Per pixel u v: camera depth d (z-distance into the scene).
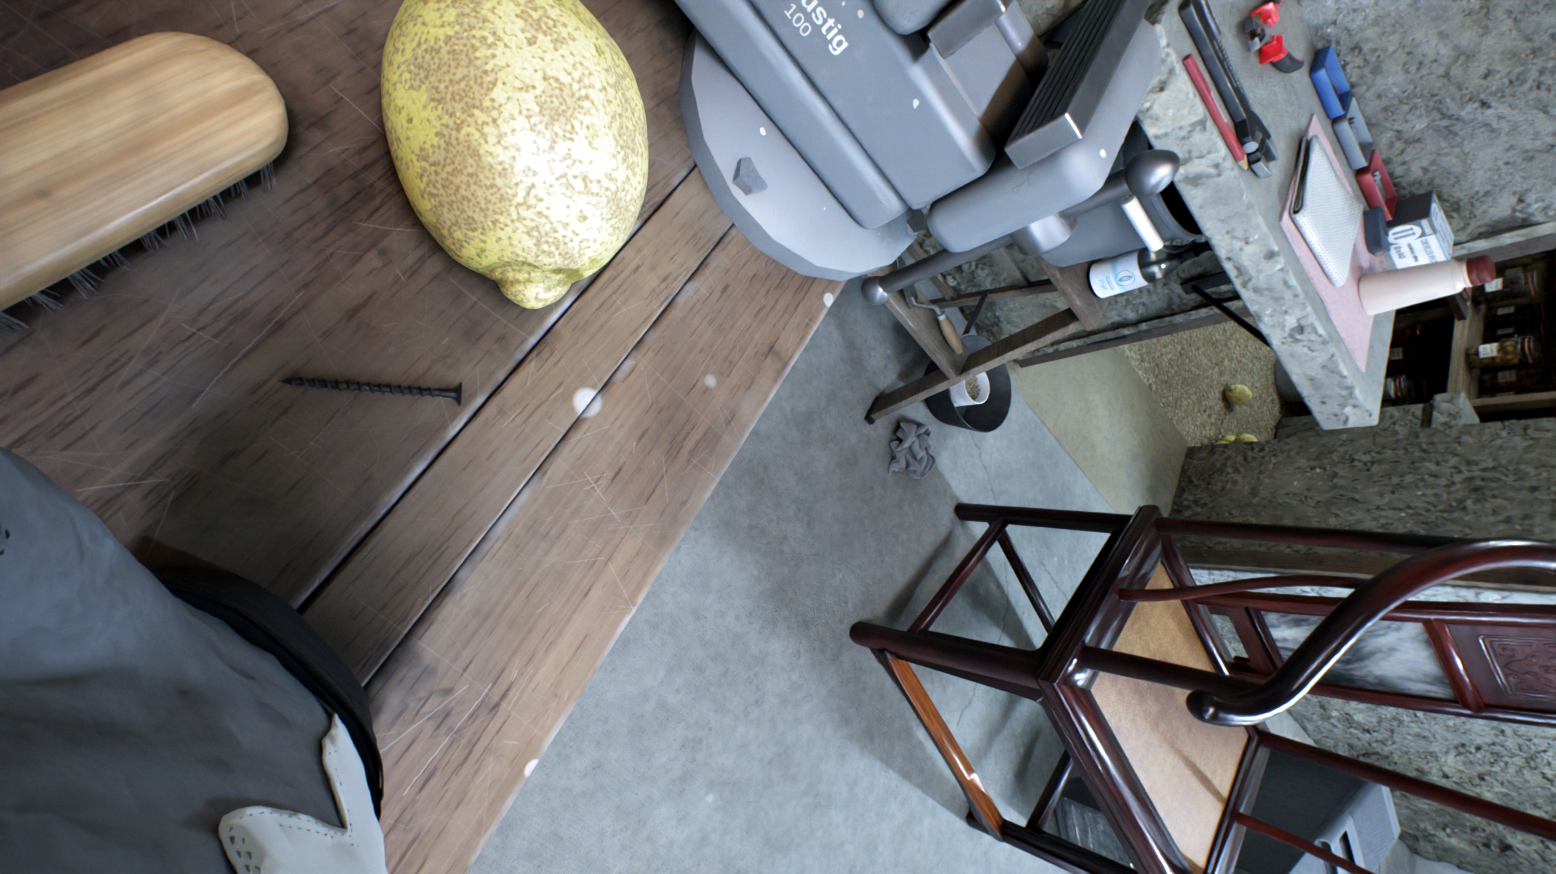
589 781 1.083
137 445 0.169
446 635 0.202
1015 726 1.684
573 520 0.228
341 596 0.189
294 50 0.198
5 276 0.137
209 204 0.175
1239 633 1.255
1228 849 1.223
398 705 0.193
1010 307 1.644
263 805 0.085
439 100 0.162
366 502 0.194
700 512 1.251
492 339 0.219
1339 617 0.840
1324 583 0.885
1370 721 2.326
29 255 0.139
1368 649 1.119
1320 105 0.966
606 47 0.180
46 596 0.076
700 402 0.261
